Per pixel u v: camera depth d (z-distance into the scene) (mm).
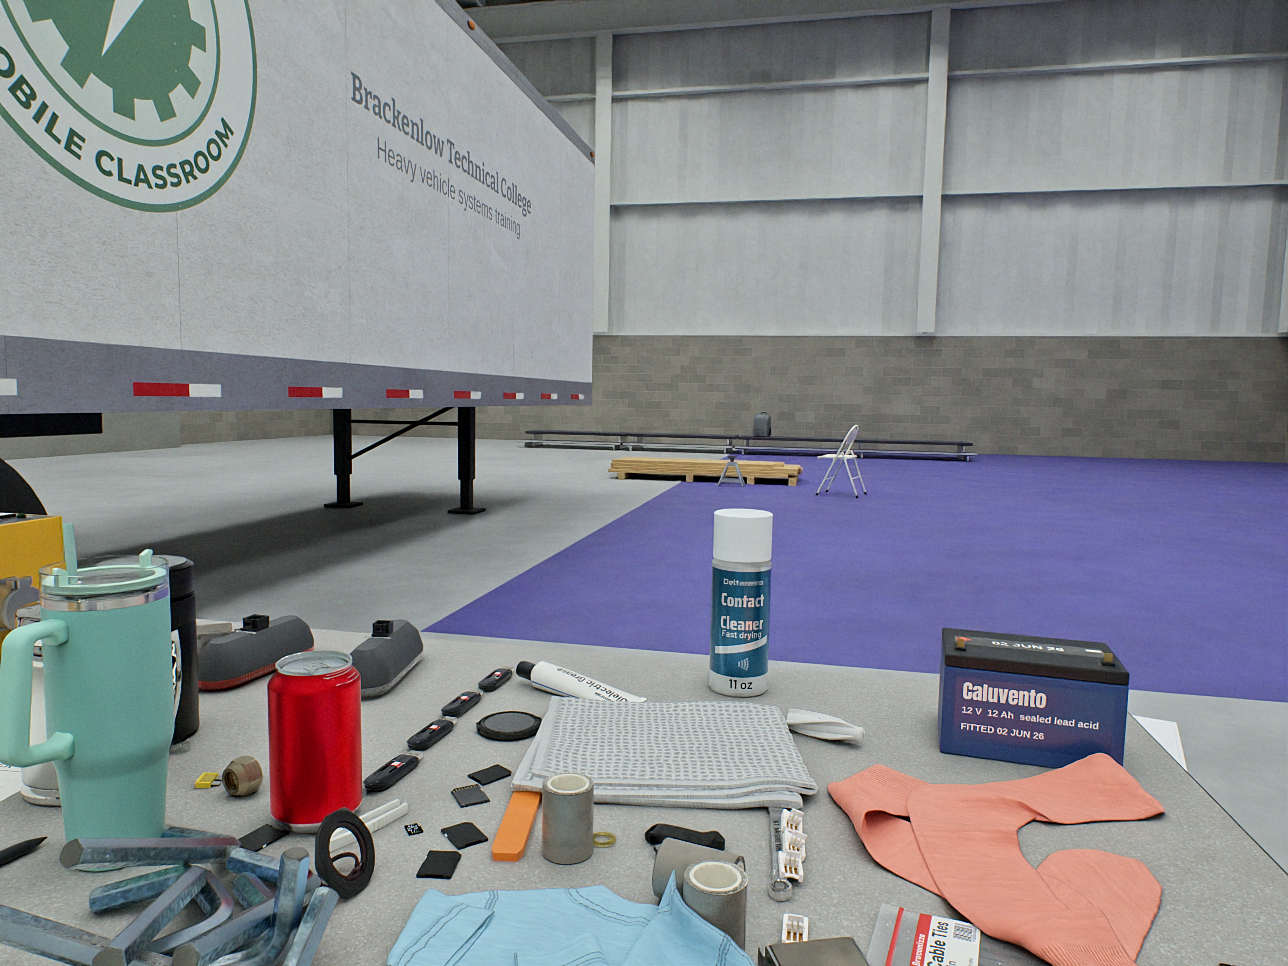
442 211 5498
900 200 18227
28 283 2666
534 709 882
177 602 772
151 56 3110
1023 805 668
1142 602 4638
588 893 549
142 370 3121
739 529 911
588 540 6323
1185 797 709
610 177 19485
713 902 471
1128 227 17338
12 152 2597
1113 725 741
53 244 2747
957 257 18058
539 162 7288
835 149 18373
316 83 4108
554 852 591
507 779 720
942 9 17312
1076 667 748
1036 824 659
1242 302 17003
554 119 7623
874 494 9821
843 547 6217
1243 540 6884
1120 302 17489
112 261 2976
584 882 569
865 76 18151
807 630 3952
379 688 936
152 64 3116
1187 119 16938
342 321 4409
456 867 584
